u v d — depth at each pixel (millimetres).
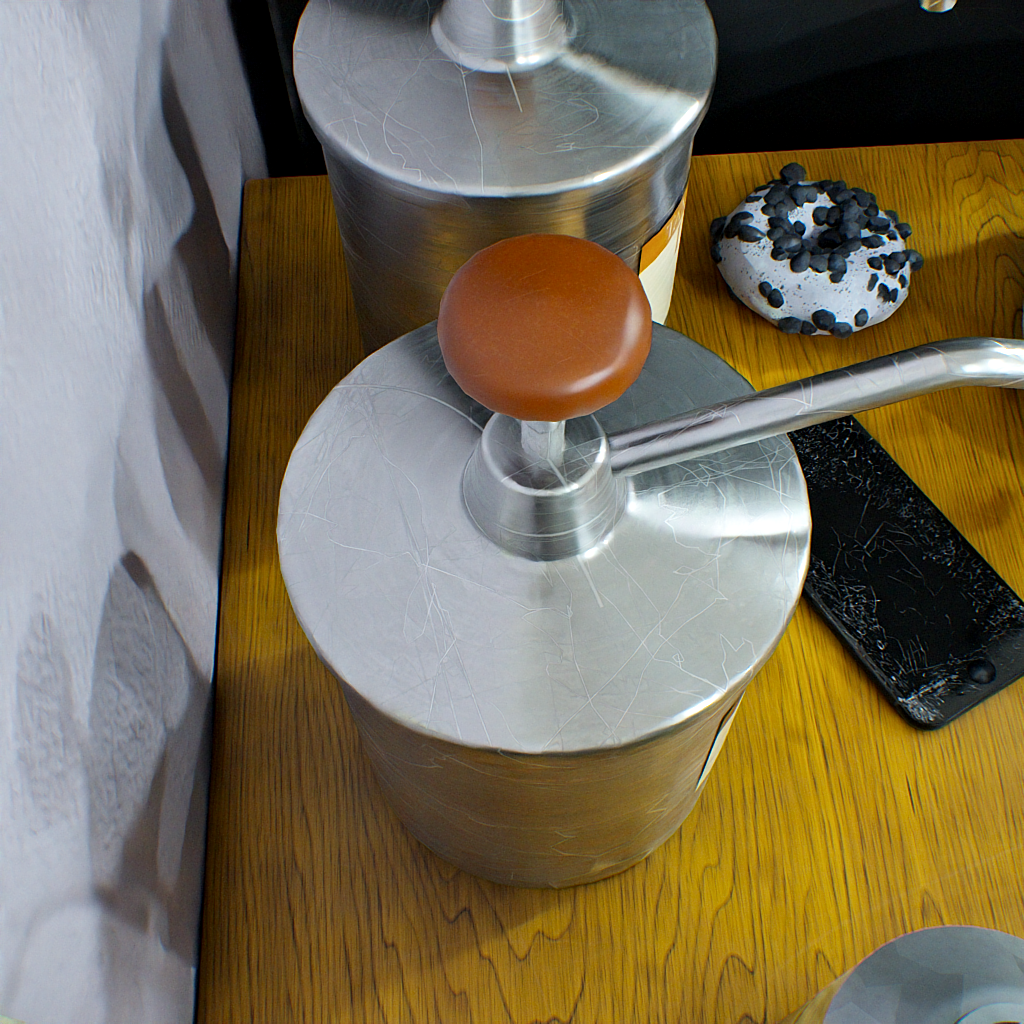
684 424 294
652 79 391
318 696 476
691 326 557
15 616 291
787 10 598
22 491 300
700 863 444
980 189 593
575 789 330
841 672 478
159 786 401
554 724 292
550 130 380
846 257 535
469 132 380
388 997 424
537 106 383
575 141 379
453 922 436
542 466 292
